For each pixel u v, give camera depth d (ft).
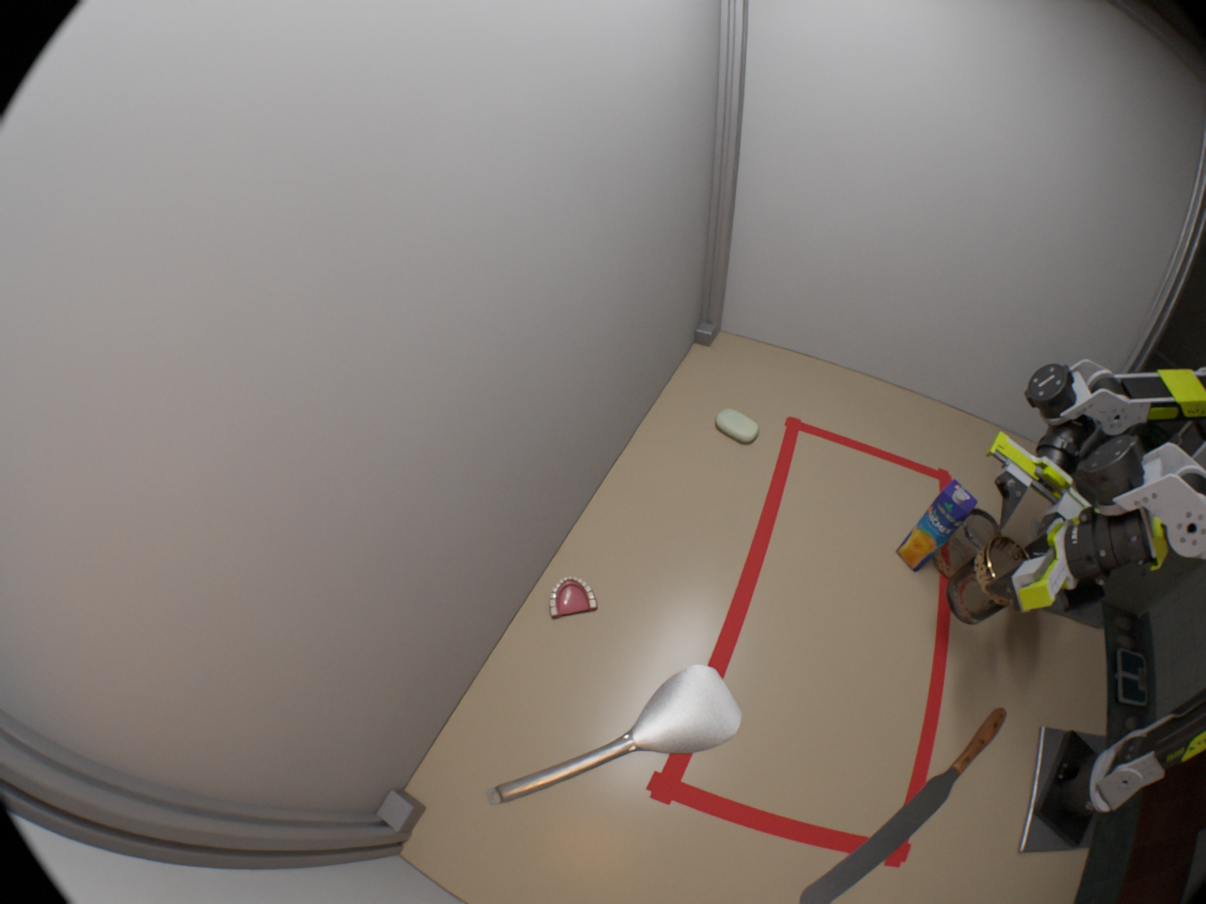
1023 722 1.191
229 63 0.233
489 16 0.574
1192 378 0.675
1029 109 1.075
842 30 1.340
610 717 1.458
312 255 0.544
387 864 0.897
